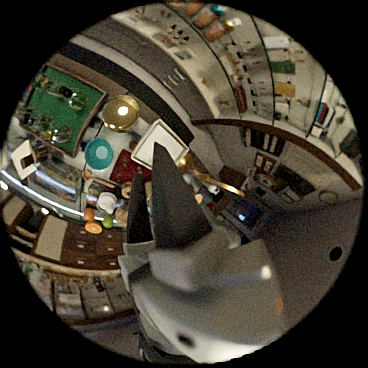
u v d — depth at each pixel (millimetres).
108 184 193
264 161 895
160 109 751
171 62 212
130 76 303
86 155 108
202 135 1315
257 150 876
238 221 2874
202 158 1629
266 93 186
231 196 5541
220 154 1913
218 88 458
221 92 489
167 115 840
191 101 665
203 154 1584
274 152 611
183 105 798
